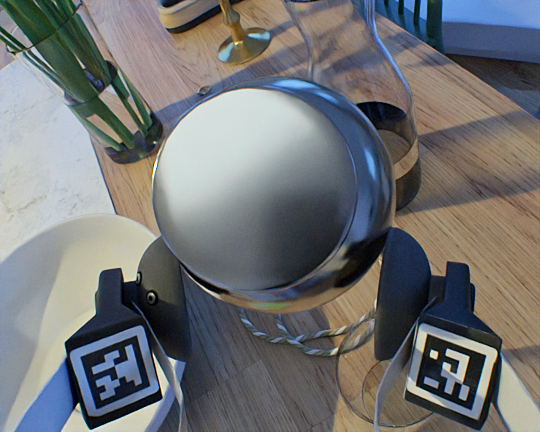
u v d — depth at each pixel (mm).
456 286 117
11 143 818
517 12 1420
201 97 698
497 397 97
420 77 572
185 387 452
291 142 95
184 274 528
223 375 446
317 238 94
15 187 736
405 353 110
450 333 102
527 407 84
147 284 128
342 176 94
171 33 837
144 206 610
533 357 362
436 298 128
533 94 1391
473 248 431
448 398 103
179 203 98
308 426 395
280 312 135
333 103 127
